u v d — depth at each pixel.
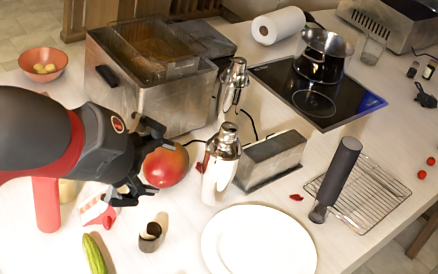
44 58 1.379
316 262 1.133
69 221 1.013
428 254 2.641
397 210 1.406
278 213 1.220
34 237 0.946
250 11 3.862
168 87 1.181
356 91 1.872
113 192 0.635
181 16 3.784
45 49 1.374
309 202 1.317
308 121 1.610
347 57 1.794
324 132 1.590
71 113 0.507
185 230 1.109
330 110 1.706
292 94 1.709
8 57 2.784
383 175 1.482
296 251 1.156
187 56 1.188
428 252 2.653
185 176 1.243
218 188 1.142
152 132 0.687
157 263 1.013
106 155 0.536
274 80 1.744
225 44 1.616
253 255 1.107
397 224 1.359
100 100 1.288
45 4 3.416
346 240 1.250
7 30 3.002
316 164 1.453
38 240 0.945
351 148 1.106
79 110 0.522
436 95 2.085
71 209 1.039
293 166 1.394
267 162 1.255
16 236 0.930
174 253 1.049
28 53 1.335
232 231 1.143
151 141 0.672
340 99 1.786
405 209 1.421
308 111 1.656
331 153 1.519
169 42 1.384
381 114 1.803
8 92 0.424
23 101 0.431
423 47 2.440
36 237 0.948
